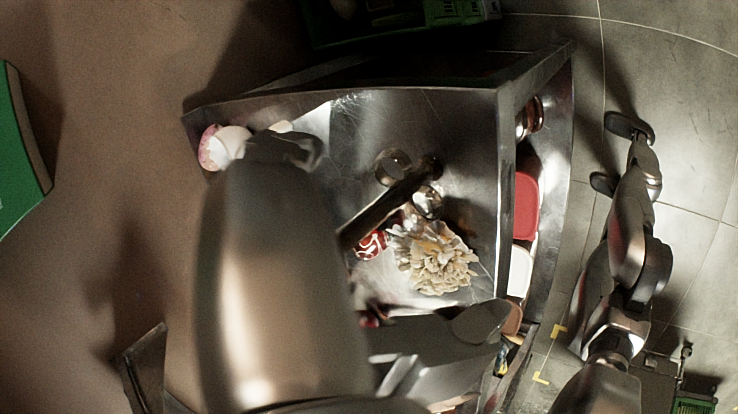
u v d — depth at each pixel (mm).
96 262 558
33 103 351
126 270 627
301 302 62
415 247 342
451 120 280
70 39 379
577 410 261
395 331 92
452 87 261
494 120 250
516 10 823
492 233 316
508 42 916
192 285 785
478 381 499
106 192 560
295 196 85
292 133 161
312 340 58
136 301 655
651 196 507
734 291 530
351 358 60
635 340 332
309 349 56
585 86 808
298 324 59
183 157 703
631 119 732
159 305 711
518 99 315
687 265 735
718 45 333
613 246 418
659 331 924
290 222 75
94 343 551
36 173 340
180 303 761
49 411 376
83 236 524
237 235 65
